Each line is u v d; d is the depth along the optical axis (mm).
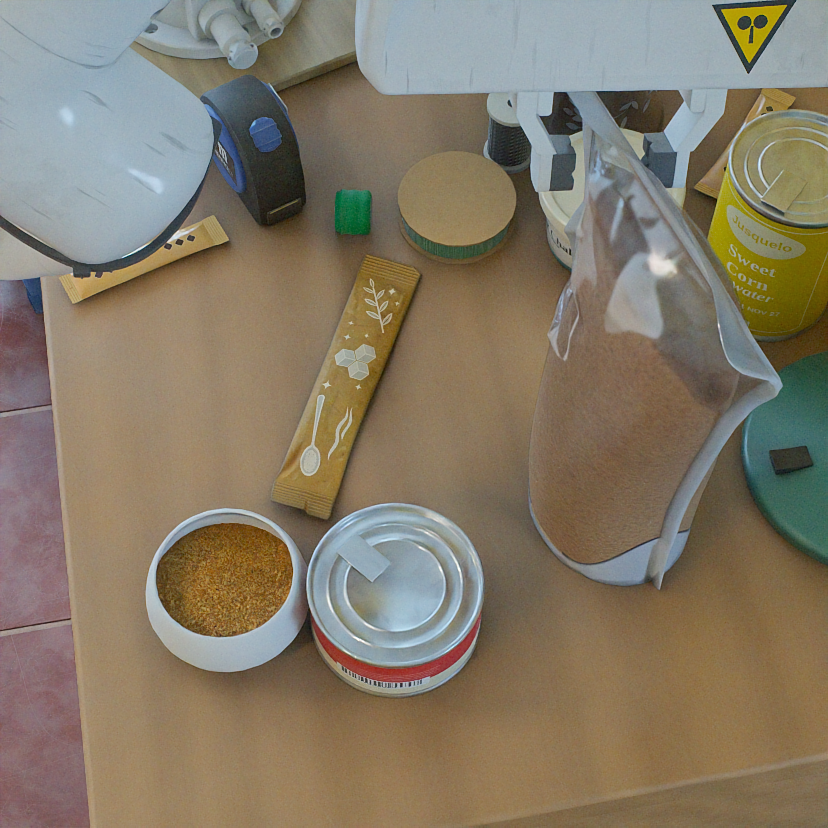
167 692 791
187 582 787
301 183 919
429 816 761
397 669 759
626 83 606
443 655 759
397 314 898
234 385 880
